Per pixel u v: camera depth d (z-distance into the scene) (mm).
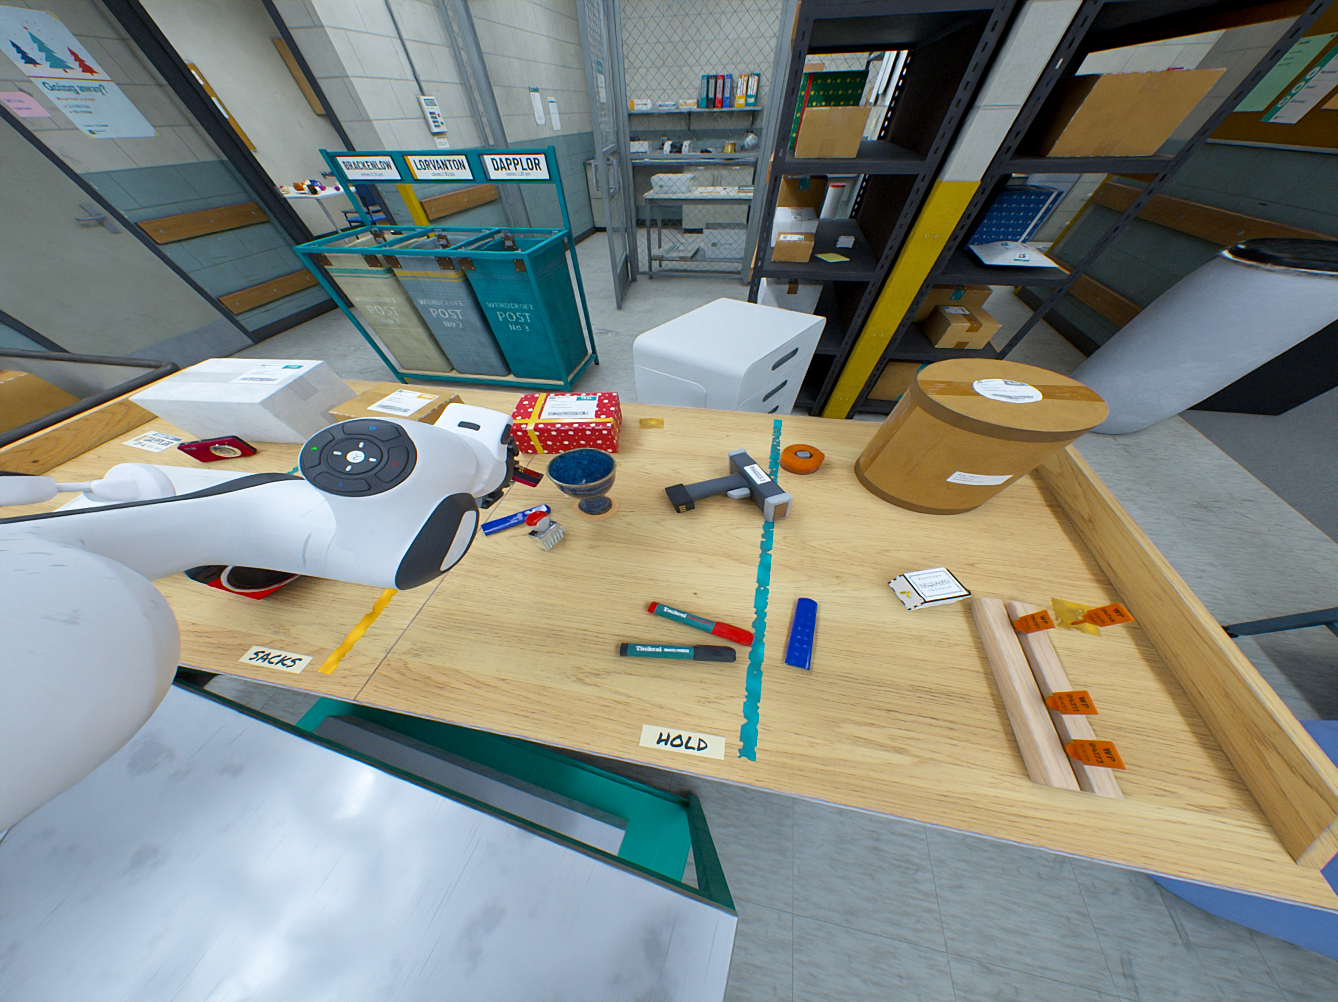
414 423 283
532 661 490
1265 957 789
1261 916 710
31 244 2033
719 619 525
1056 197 1497
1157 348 1660
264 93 4591
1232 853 353
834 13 982
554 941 380
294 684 475
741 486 650
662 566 587
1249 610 1318
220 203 2703
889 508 662
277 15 1991
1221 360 1570
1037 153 1244
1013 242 1542
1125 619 448
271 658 499
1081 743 380
